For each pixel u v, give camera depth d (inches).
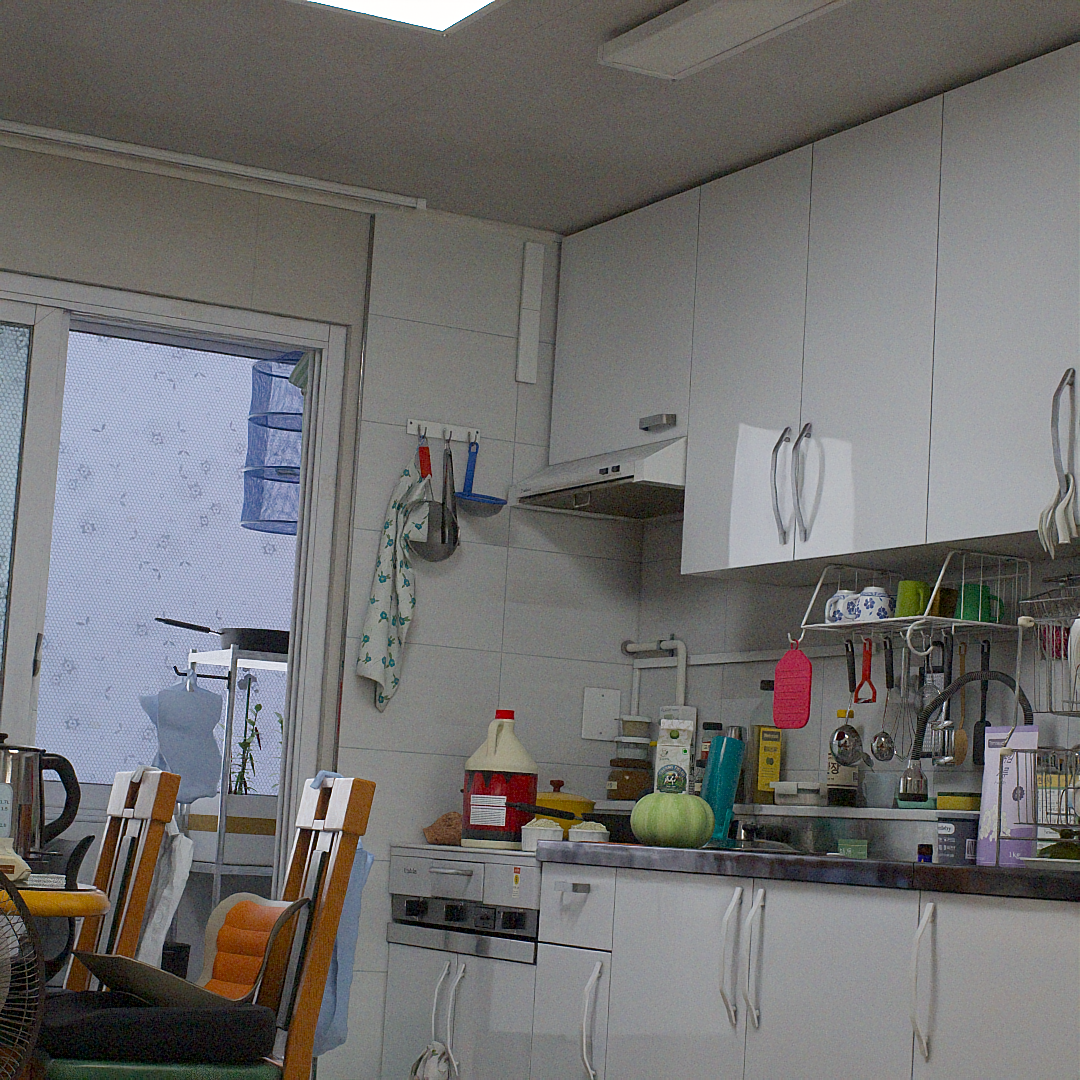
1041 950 142.78
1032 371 169.25
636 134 200.02
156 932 188.22
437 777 224.23
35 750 177.79
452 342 228.42
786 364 196.63
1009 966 145.13
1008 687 185.84
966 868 148.77
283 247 221.42
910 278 183.03
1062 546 175.41
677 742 198.40
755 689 216.42
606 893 187.51
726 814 200.92
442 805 224.25
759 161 205.70
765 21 165.34
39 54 187.88
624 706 234.11
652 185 215.25
